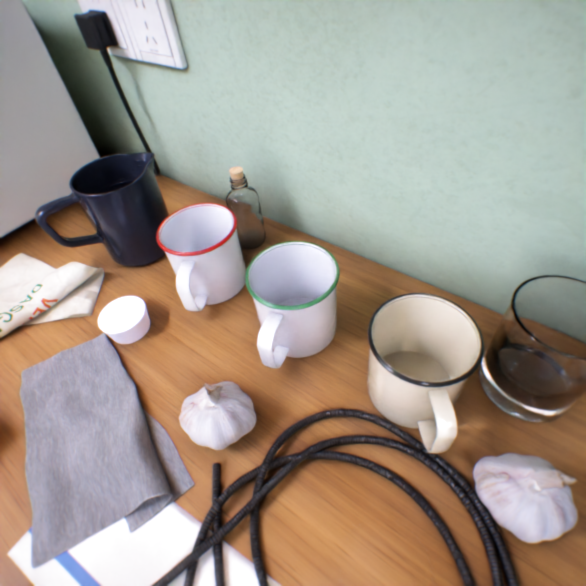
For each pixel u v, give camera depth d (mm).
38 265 496
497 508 249
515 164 296
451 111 300
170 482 307
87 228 551
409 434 313
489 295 391
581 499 277
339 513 284
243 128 454
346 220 448
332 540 273
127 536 285
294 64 358
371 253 458
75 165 573
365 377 357
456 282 407
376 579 256
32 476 317
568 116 257
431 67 289
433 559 260
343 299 422
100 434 332
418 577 255
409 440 309
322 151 404
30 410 361
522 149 286
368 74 321
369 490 292
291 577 260
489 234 348
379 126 346
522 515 240
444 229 374
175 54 431
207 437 295
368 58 313
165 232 411
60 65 616
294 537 276
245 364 377
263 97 405
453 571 255
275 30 347
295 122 401
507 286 371
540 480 239
